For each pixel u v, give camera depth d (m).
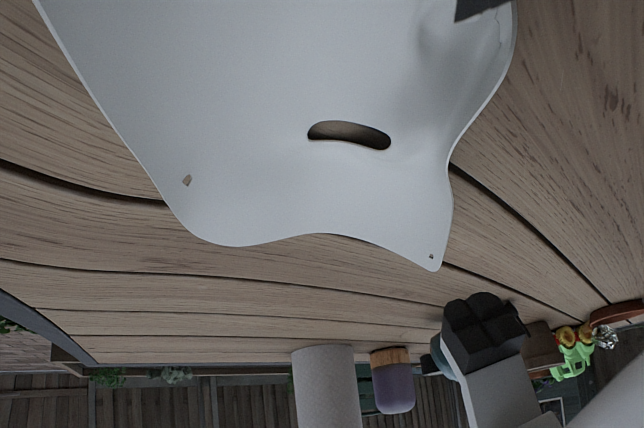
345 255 0.246
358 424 0.555
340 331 0.482
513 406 0.072
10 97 0.089
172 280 0.235
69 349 0.346
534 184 0.159
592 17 0.086
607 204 0.179
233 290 0.281
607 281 0.347
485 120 0.113
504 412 0.072
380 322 0.458
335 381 0.542
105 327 0.300
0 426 2.644
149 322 0.317
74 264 0.173
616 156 0.139
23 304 0.216
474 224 0.212
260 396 4.673
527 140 0.125
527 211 0.190
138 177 0.120
